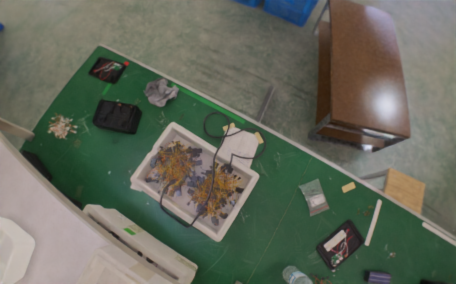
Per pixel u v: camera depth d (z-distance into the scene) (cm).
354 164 161.2
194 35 198.5
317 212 80.6
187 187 79.3
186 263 70.7
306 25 202.6
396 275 71.8
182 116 92.5
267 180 84.4
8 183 48.9
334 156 163.3
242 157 85.9
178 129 80.2
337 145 165.9
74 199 81.4
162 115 92.8
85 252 44.4
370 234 77.2
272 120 172.3
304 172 85.1
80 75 99.9
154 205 81.8
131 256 44.7
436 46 200.6
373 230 77.7
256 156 86.3
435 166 159.2
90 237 45.5
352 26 147.4
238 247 77.2
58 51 198.0
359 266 73.8
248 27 201.1
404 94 130.2
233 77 184.1
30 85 186.6
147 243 66.7
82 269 43.2
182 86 96.8
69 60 193.7
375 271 72.2
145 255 68.2
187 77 184.5
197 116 92.5
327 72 167.0
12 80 189.6
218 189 73.8
